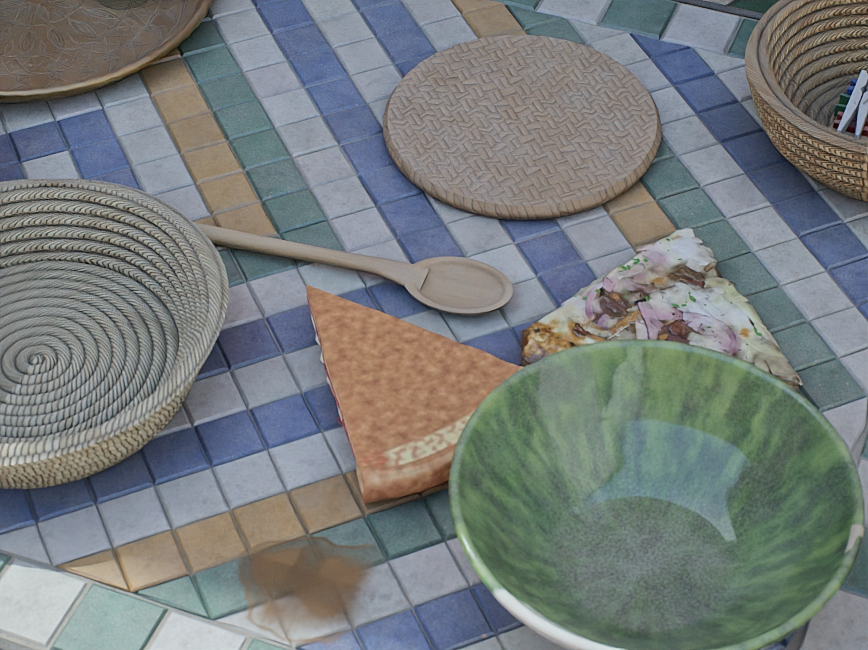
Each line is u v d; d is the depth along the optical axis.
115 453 1.090
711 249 1.244
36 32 1.411
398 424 1.099
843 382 1.159
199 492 1.100
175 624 1.035
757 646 0.918
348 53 1.396
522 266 1.234
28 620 1.037
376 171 1.301
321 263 1.226
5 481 1.087
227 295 1.138
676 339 1.160
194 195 1.284
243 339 1.188
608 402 1.068
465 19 1.428
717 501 1.056
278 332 1.193
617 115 1.322
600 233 1.255
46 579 1.057
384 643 1.025
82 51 1.395
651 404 1.070
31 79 1.371
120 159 1.312
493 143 1.302
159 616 1.038
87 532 1.079
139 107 1.353
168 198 1.282
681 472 1.067
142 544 1.073
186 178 1.297
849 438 1.126
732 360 1.055
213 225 1.263
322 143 1.322
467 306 1.198
